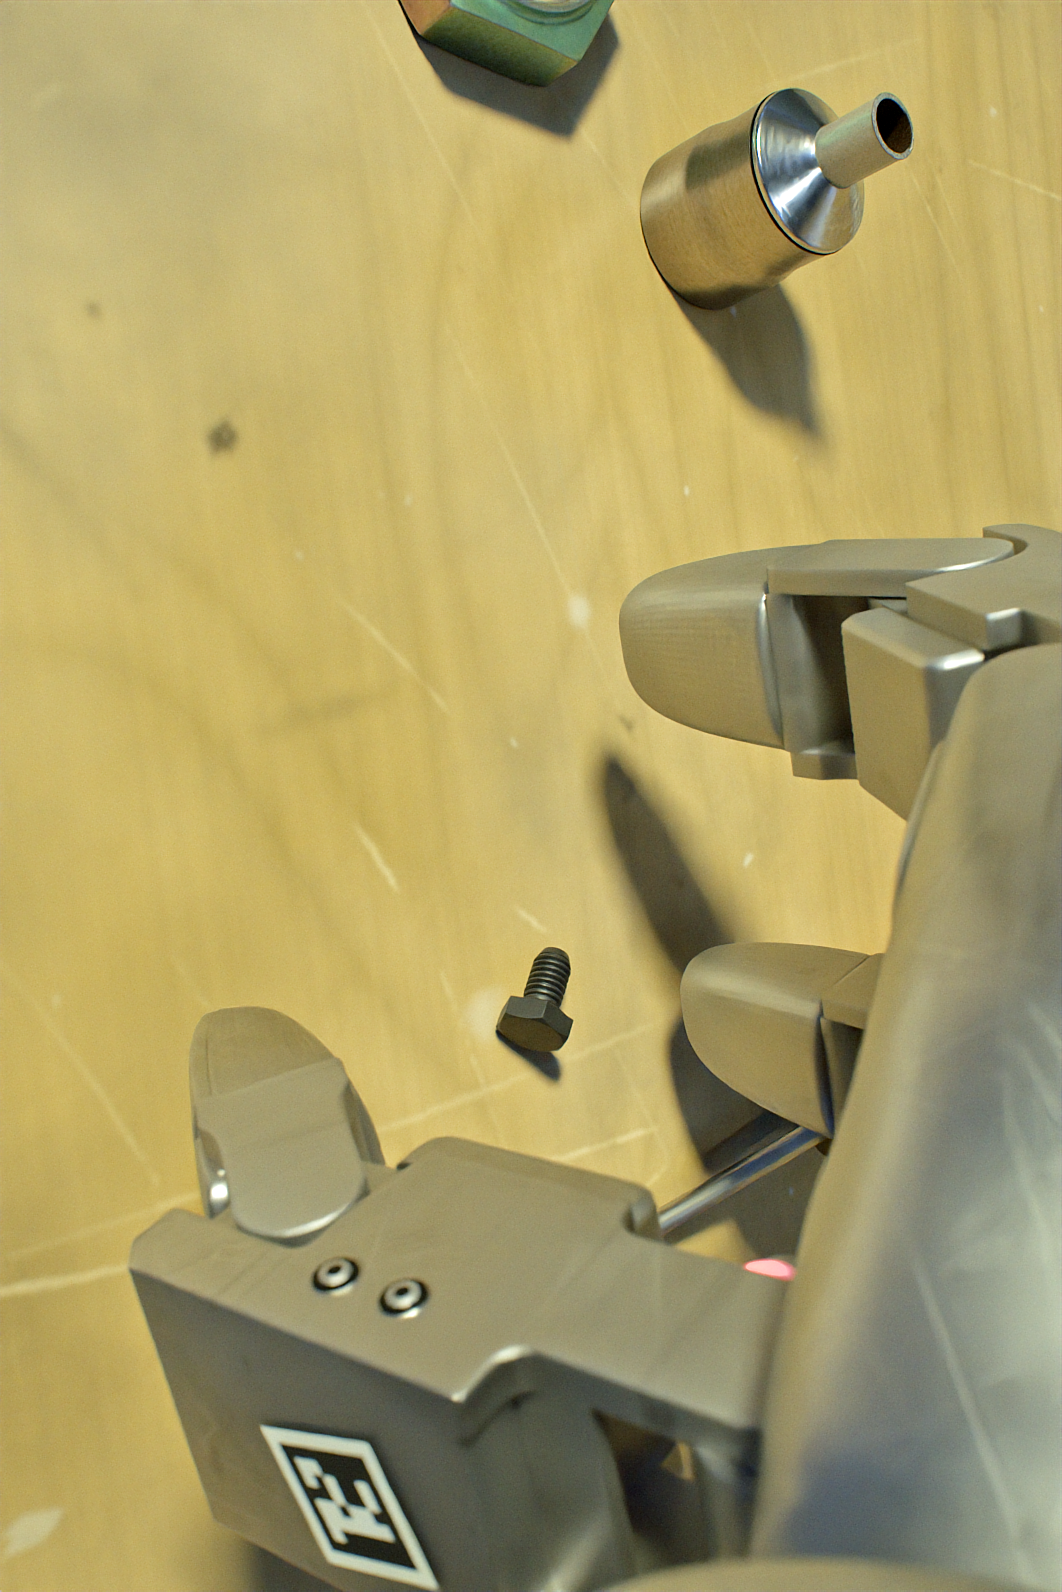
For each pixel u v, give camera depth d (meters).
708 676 0.178
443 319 0.210
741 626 0.171
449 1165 0.115
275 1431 0.105
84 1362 0.168
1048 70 0.316
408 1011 0.199
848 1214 0.077
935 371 0.283
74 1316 0.168
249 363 0.190
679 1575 0.058
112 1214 0.171
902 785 0.146
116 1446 0.170
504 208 0.218
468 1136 0.204
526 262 0.220
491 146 0.217
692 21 0.246
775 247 0.224
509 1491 0.097
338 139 0.200
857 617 0.153
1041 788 0.092
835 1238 0.076
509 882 0.211
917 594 0.146
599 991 0.220
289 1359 0.101
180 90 0.186
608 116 0.233
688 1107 0.230
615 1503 0.096
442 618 0.206
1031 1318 0.066
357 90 0.203
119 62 0.181
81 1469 0.167
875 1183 0.076
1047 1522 0.060
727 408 0.246
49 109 0.175
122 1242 0.172
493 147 0.217
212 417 0.186
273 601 0.190
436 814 0.204
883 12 0.280
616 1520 0.096
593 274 0.229
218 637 0.184
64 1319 0.167
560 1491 0.098
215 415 0.186
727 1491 0.085
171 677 0.180
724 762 0.240
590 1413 0.092
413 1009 0.199
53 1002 0.169
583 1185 0.113
